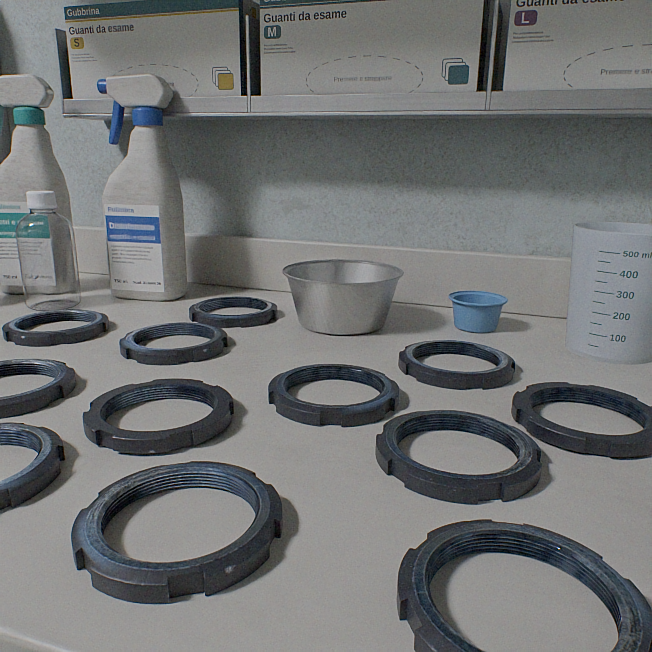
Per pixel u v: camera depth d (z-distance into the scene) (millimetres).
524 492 321
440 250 699
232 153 769
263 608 240
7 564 263
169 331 588
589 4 536
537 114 572
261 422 405
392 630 230
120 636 225
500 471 323
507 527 275
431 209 703
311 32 624
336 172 729
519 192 666
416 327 631
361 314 586
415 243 720
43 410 418
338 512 305
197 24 664
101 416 384
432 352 545
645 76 537
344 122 710
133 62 702
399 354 515
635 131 613
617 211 638
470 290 698
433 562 254
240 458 357
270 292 778
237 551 256
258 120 745
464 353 544
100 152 835
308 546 278
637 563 270
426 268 708
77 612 237
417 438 385
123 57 705
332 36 618
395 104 610
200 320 625
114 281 722
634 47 534
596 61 546
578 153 635
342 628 230
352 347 563
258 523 275
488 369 510
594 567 249
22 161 701
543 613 239
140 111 669
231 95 673
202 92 683
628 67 539
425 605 226
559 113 563
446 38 583
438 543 263
